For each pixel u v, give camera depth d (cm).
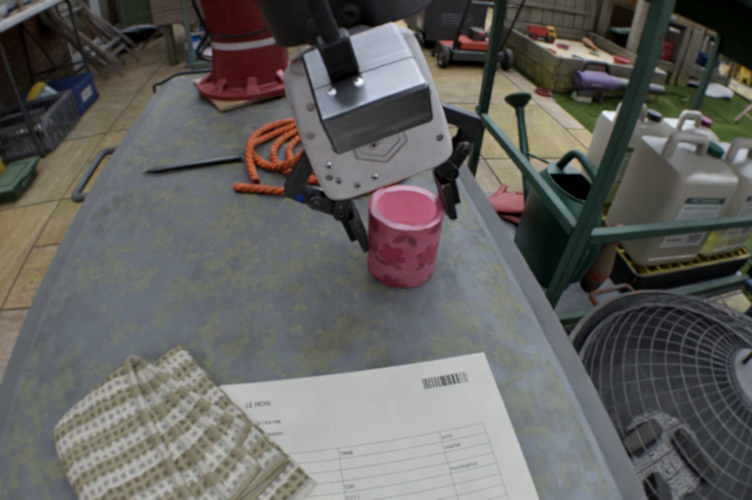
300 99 24.5
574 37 310.0
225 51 62.7
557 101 230.6
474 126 30.3
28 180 144.9
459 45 247.8
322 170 28.1
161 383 26.9
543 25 300.8
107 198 45.9
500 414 28.5
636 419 63.6
